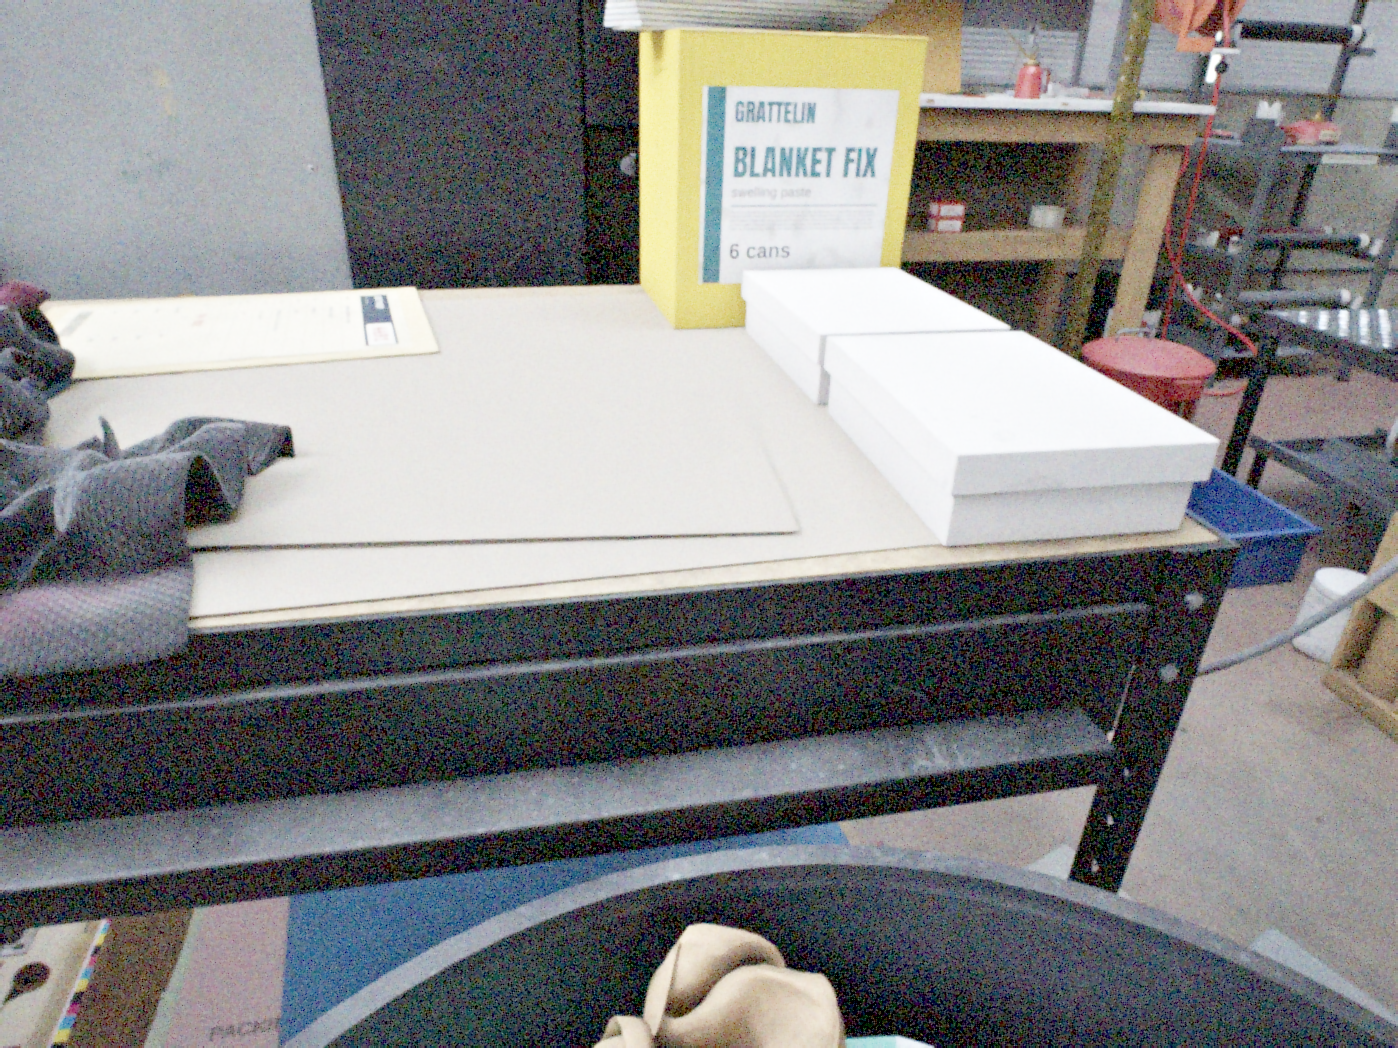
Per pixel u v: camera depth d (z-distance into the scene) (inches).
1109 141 99.24
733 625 15.75
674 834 15.67
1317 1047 13.25
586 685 15.46
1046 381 19.31
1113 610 17.16
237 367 24.52
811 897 15.58
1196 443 16.36
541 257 38.27
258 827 14.74
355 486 18.00
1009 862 49.61
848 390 20.76
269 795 15.23
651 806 15.39
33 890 13.58
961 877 15.28
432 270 37.64
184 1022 26.71
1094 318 129.61
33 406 19.26
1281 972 13.67
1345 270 145.32
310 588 14.80
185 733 14.35
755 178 27.81
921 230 108.51
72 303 31.35
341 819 14.95
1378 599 59.68
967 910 15.40
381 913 30.33
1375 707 60.41
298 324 28.47
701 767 16.27
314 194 35.84
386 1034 12.98
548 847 15.23
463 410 22.08
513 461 19.34
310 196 35.85
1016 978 15.66
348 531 16.28
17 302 21.14
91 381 23.35
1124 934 14.57
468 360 25.78
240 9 32.50
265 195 35.51
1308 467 79.73
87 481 14.44
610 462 19.44
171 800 14.89
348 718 14.82
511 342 27.54
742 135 27.13
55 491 15.21
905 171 28.81
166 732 14.27
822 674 16.38
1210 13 111.33
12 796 14.26
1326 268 143.63
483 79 34.72
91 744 14.10
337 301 31.39
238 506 16.44
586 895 14.74
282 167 35.17
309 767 15.13
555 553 16.06
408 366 25.14
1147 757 19.43
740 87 26.49
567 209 37.57
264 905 30.54
